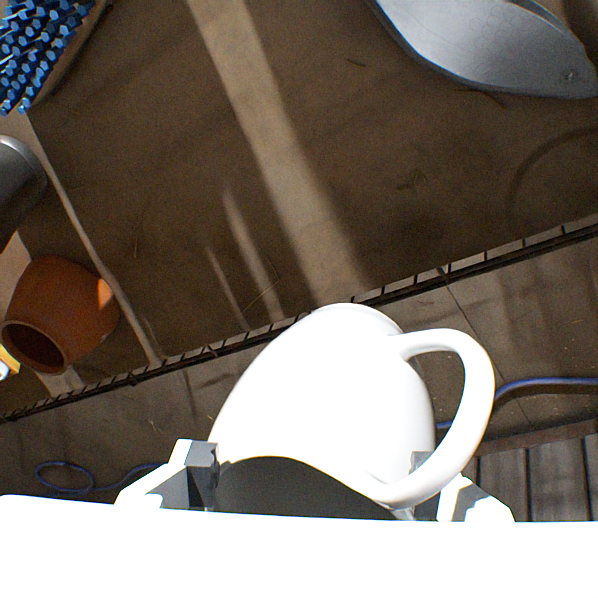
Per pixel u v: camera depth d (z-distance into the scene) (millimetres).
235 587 129
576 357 1564
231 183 500
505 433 1858
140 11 412
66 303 591
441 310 1572
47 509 151
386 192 469
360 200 480
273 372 235
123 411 2350
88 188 543
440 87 400
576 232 465
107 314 631
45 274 599
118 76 454
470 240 480
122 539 142
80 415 2471
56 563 133
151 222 553
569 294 1429
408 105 415
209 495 191
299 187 486
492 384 175
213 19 405
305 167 472
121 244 583
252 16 397
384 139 438
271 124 453
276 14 392
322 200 490
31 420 2633
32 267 612
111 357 723
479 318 1558
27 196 514
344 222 499
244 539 144
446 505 184
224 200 514
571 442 1656
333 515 285
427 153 437
